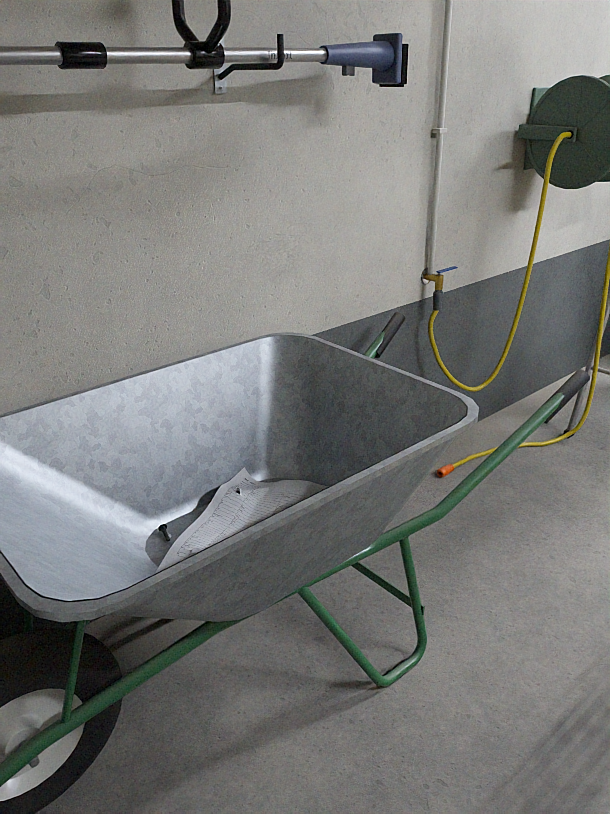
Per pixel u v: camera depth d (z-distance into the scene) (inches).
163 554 52.86
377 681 56.13
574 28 83.82
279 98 59.24
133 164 52.54
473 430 97.08
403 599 59.54
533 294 97.98
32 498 48.55
